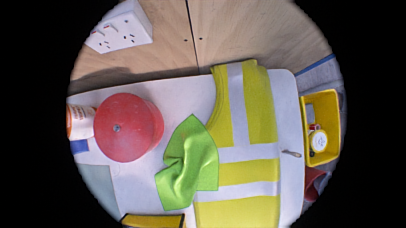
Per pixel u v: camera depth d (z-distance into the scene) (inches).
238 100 15.78
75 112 11.59
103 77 16.16
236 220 14.83
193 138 15.35
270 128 14.92
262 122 15.45
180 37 10.53
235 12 8.17
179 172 15.13
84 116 12.83
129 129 12.60
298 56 15.78
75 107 11.98
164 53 12.80
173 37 10.40
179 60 14.77
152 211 15.41
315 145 35.97
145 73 17.26
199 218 15.04
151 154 15.90
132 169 15.79
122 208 15.44
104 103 12.87
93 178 15.66
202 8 7.63
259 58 16.11
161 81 16.46
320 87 15.63
